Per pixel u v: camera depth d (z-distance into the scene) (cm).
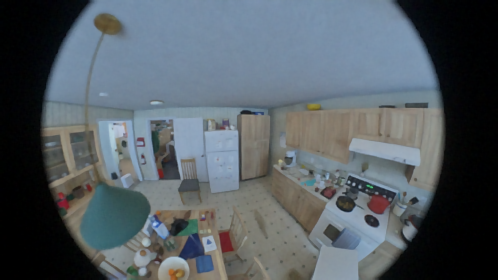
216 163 215.8
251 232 118.3
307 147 155.1
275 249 82.7
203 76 81.1
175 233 58.2
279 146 280.5
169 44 33.2
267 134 290.4
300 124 169.4
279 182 187.7
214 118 279.8
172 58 45.8
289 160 191.8
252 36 35.9
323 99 142.8
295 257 63.3
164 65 50.9
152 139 290.7
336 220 60.2
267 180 287.3
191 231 66.0
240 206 183.6
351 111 81.3
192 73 72.1
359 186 73.1
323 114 122.4
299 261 55.8
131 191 24.7
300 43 36.0
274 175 206.6
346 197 72.9
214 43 40.1
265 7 19.3
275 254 74.6
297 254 67.0
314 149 140.7
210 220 85.5
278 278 39.5
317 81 78.8
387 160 47.3
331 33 22.8
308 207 110.9
